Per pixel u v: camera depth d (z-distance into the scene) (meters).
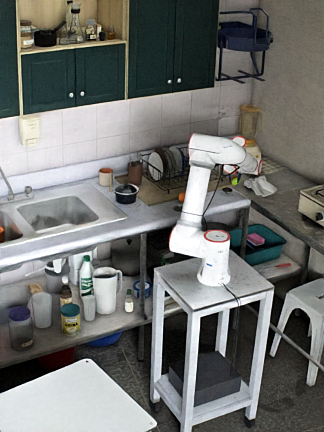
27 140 3.554
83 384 2.369
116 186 3.667
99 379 2.397
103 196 3.685
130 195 3.581
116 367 3.789
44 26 3.405
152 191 3.763
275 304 4.402
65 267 3.874
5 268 3.275
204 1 3.466
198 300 2.890
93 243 3.290
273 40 4.007
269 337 4.081
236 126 4.346
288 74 3.956
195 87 3.659
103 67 3.325
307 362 3.869
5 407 2.242
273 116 4.162
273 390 3.646
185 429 3.138
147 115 3.963
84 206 3.620
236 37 3.862
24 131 3.517
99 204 3.599
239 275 3.080
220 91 4.168
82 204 3.639
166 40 3.448
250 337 4.077
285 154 4.137
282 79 4.013
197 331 2.895
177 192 3.761
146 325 4.159
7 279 3.914
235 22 4.008
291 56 3.899
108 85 3.380
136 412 2.251
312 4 3.650
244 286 2.998
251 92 4.297
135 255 3.984
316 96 3.788
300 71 3.860
